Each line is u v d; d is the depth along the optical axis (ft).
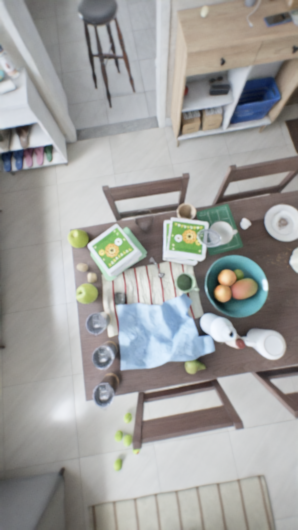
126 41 7.045
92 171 6.091
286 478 4.462
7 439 4.771
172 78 4.943
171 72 4.805
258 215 3.051
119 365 2.700
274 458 4.541
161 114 5.843
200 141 6.181
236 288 2.616
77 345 5.137
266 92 5.506
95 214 5.817
